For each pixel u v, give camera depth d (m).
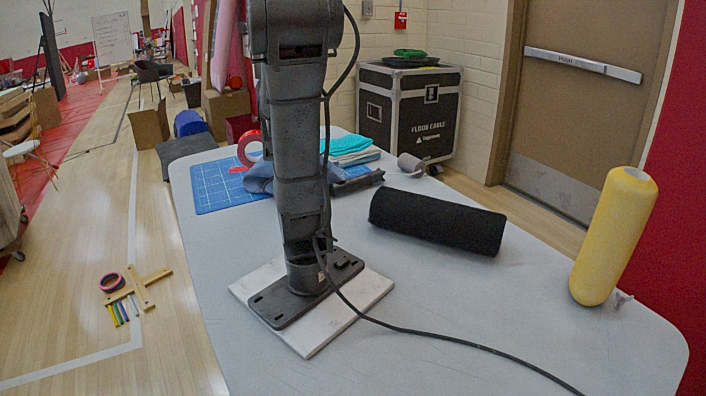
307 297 0.478
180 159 0.976
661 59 1.172
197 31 5.739
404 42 2.419
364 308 0.475
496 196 2.298
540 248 0.604
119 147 3.231
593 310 0.456
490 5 1.920
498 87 2.094
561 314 0.457
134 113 2.856
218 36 2.834
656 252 0.624
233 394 0.352
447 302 0.495
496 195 2.311
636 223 0.366
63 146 3.403
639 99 1.437
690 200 0.534
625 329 0.413
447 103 2.249
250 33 0.272
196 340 1.224
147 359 1.107
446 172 2.625
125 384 0.990
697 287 0.541
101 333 1.176
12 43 16.779
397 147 2.168
